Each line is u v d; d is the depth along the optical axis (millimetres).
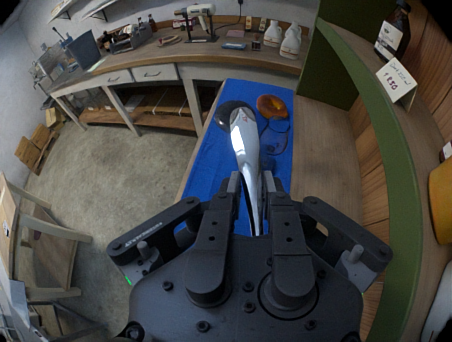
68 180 1482
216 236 61
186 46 718
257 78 732
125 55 789
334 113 463
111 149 1591
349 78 352
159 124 1375
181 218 84
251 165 135
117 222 1262
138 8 788
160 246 76
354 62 131
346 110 464
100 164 1524
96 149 1619
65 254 927
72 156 1628
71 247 956
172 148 1525
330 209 74
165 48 737
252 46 631
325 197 353
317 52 330
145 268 61
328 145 411
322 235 83
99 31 951
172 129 1622
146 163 1479
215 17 872
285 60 609
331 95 441
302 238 54
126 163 1498
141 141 1593
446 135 68
